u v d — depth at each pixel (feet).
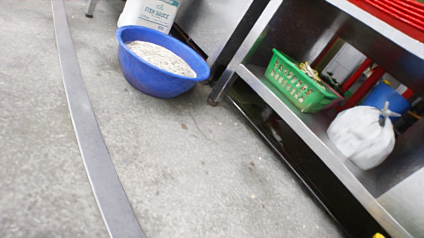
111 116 1.315
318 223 1.533
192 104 1.961
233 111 2.297
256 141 2.048
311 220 1.521
